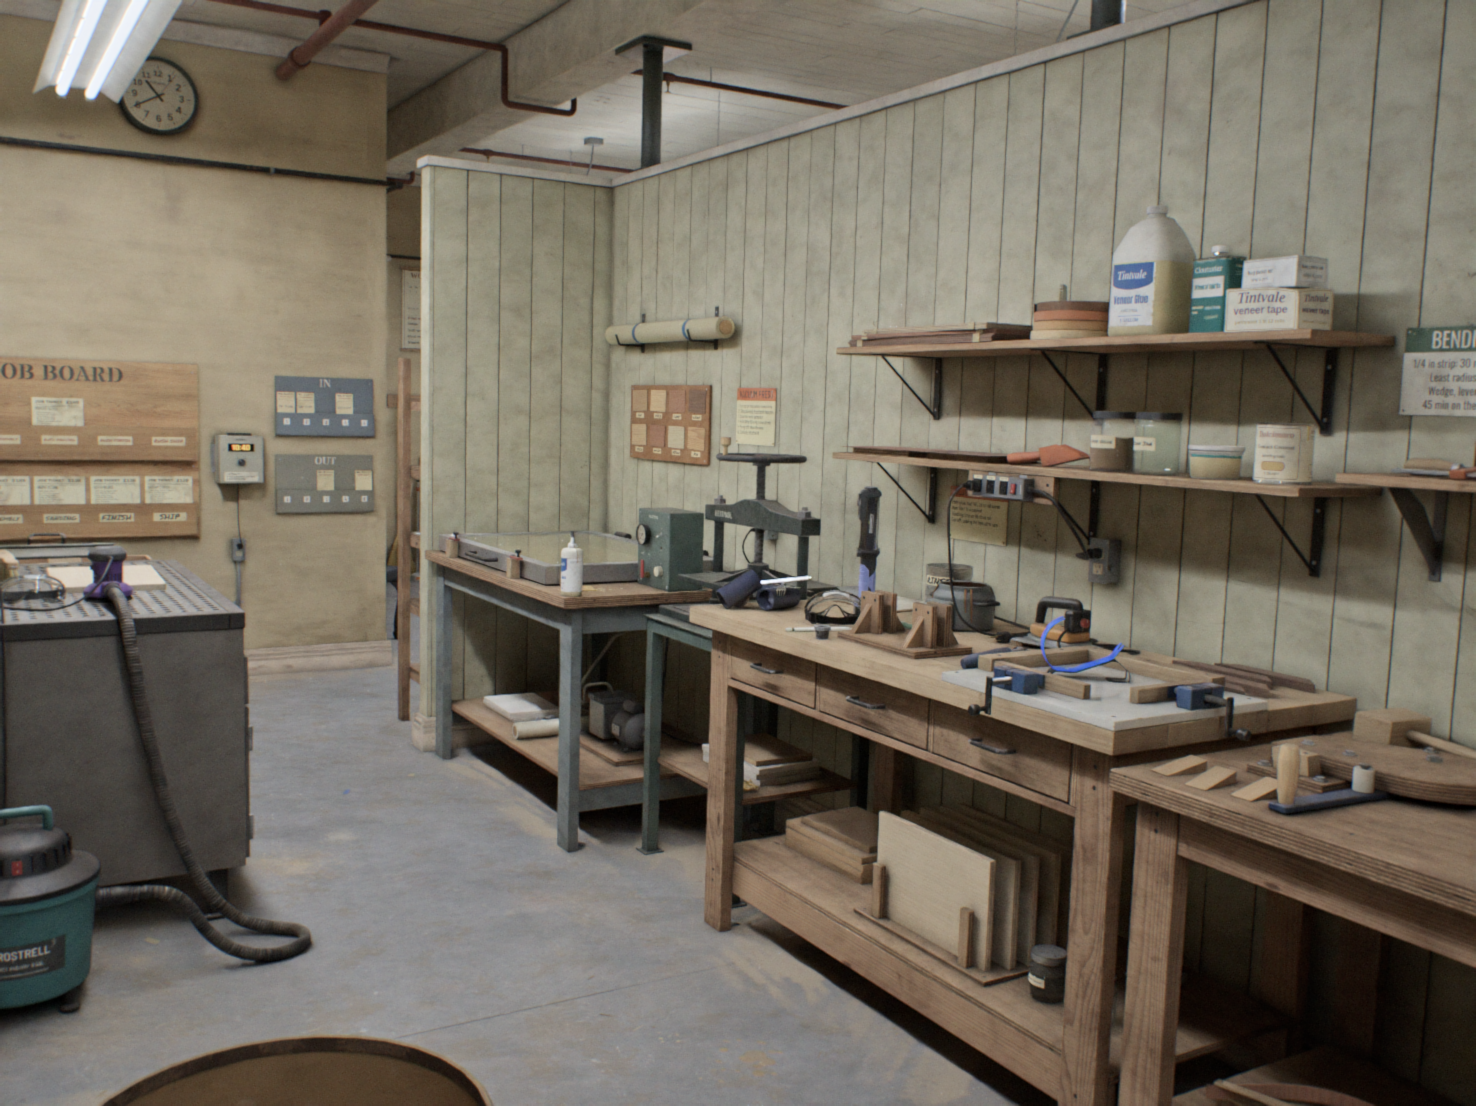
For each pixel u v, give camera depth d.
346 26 5.604
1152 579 3.184
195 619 3.515
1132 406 3.221
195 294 6.503
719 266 4.895
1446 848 1.933
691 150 9.107
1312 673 2.818
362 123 6.823
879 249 4.065
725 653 3.593
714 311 4.936
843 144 4.209
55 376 6.217
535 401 5.565
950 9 5.763
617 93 7.507
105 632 3.406
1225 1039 2.659
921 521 3.930
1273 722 2.563
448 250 5.305
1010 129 3.555
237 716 3.602
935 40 6.244
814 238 4.362
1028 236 3.509
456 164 5.268
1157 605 3.173
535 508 5.618
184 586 4.012
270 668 6.859
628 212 5.525
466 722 5.543
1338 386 2.746
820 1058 2.975
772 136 4.533
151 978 3.277
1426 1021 2.623
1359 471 2.711
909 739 2.914
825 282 4.316
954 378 3.782
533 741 4.813
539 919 3.725
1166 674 2.706
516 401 5.521
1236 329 2.683
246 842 3.667
